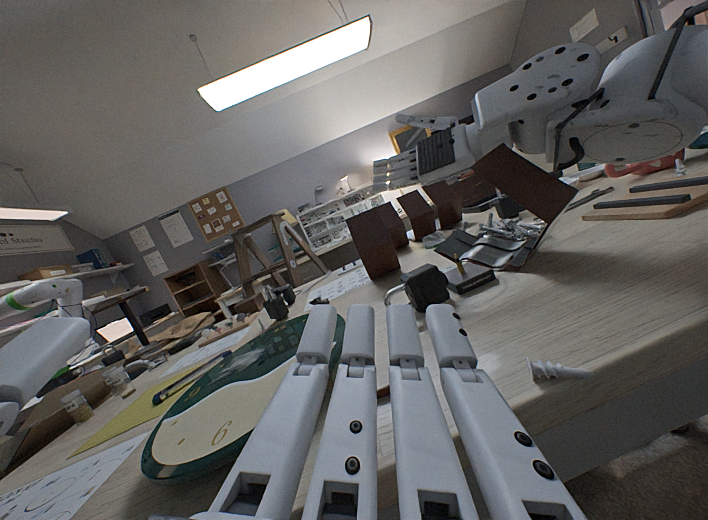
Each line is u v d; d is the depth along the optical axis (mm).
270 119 2454
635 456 591
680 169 342
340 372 80
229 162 2632
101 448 305
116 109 1668
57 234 2363
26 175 1898
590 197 417
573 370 138
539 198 239
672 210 256
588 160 260
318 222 2915
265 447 55
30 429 385
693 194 266
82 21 1127
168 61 1494
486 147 303
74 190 2322
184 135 2258
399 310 105
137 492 202
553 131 243
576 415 140
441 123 375
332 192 2911
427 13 2071
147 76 1530
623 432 186
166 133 2124
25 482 304
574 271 238
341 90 2482
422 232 685
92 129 1744
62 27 1117
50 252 2244
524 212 519
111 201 2511
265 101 2285
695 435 582
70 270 2168
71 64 1281
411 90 2737
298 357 92
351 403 66
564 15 2216
